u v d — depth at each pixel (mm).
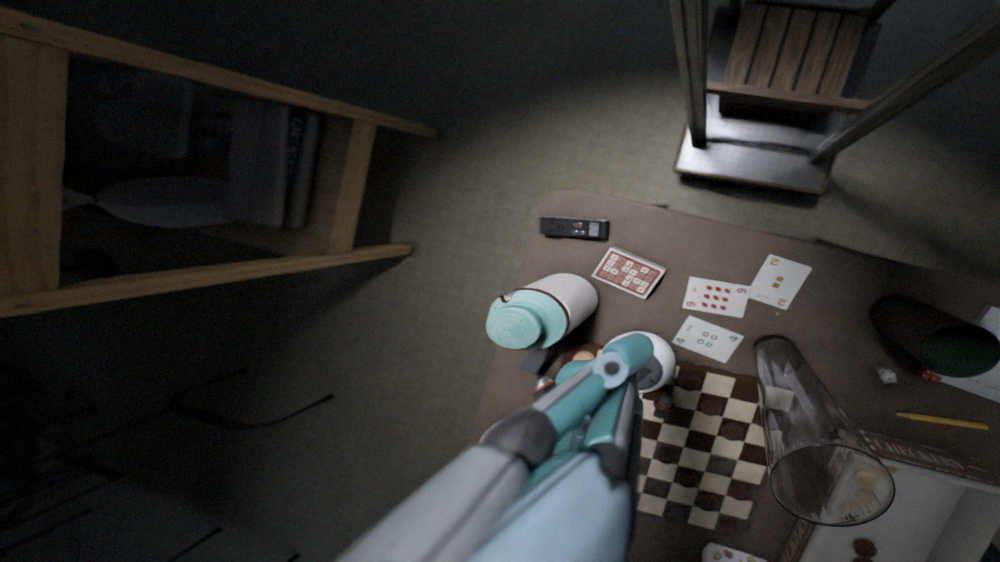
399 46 1094
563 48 1032
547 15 1024
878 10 669
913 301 291
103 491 1552
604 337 358
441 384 1251
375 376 1282
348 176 890
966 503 323
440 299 1202
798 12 644
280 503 1429
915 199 970
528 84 1060
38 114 474
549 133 1073
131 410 1461
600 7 1003
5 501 1346
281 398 1351
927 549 342
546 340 276
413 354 1248
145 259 1339
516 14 1035
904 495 337
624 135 1045
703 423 355
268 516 1448
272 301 1292
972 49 326
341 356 1288
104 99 876
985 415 322
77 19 1226
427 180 1146
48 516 1623
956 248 975
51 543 1648
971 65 349
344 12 1101
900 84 439
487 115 1090
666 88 1011
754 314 335
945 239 975
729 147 845
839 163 981
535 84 1057
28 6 1244
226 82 624
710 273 335
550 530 56
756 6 651
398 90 1113
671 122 1023
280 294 1283
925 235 980
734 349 342
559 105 1057
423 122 1119
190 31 1178
